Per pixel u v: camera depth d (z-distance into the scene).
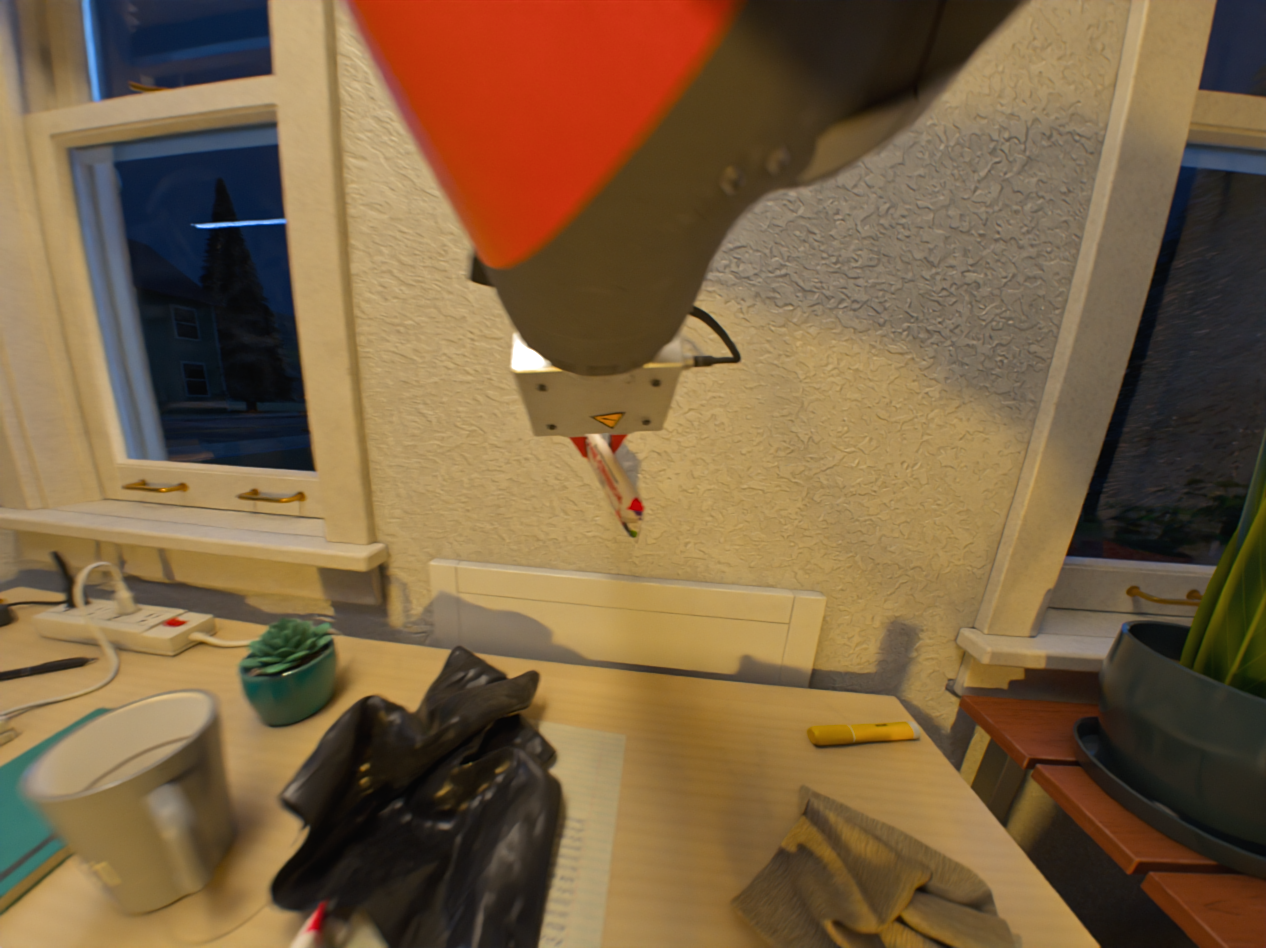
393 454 0.466
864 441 0.405
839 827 0.257
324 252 0.400
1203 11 0.275
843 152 0.103
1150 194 0.312
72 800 0.175
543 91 0.068
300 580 0.509
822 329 0.384
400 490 0.476
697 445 0.425
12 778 0.265
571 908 0.235
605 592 0.460
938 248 0.356
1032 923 0.228
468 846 0.254
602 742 0.361
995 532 0.412
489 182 0.090
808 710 0.411
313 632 0.388
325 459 0.458
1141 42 0.286
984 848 0.274
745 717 0.398
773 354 0.394
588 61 0.064
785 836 0.283
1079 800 0.301
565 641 0.482
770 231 0.368
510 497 0.463
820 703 0.421
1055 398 0.361
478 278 0.166
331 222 0.392
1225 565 0.283
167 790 0.198
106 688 0.378
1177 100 0.292
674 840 0.278
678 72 0.066
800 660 0.454
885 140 0.105
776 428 0.412
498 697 0.328
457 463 0.460
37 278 0.513
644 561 0.464
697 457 0.428
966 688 0.445
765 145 0.084
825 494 0.423
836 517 0.427
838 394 0.397
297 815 0.230
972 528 0.414
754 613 0.446
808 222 0.363
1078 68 0.309
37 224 0.504
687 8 0.058
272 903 0.205
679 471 0.434
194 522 0.529
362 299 0.425
